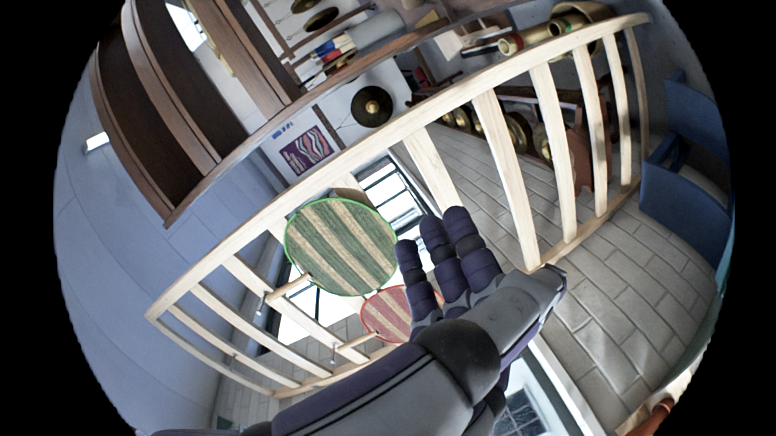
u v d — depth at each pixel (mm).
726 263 110
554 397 459
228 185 2158
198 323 524
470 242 113
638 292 440
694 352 118
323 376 716
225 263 456
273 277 1761
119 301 668
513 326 57
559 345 493
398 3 565
